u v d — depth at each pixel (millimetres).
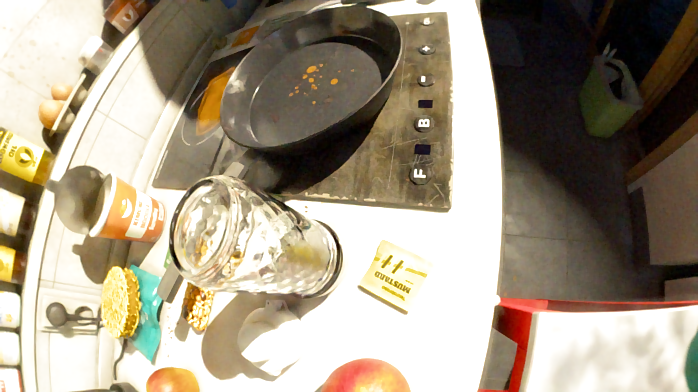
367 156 244
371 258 218
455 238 199
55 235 236
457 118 231
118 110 323
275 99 314
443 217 207
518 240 906
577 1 1104
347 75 284
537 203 917
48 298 208
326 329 210
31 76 196
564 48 1055
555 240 845
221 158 321
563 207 867
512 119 1062
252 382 214
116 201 249
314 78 302
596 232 778
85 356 259
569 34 1064
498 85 1139
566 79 1006
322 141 235
